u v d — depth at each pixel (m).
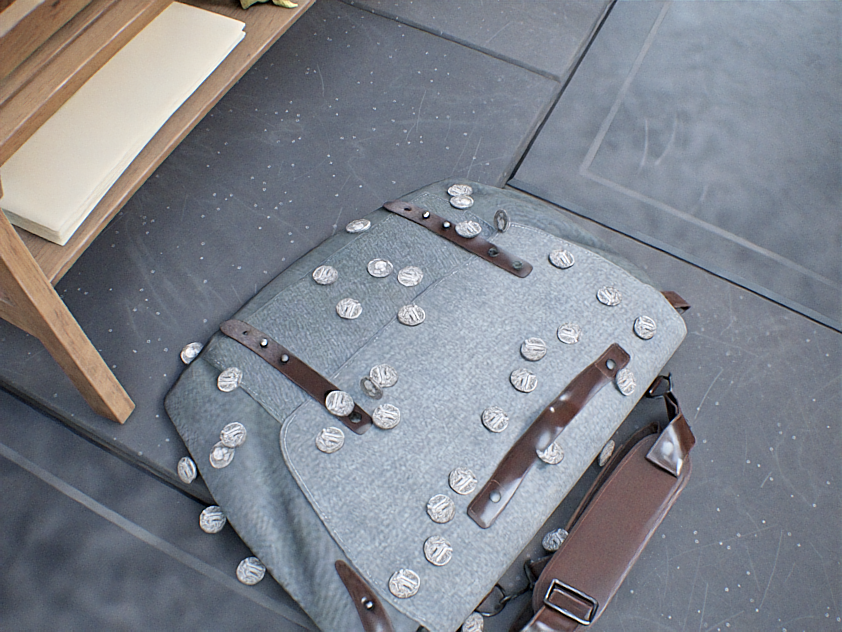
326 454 0.798
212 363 0.867
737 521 0.855
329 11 1.228
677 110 1.176
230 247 0.986
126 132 0.841
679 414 0.848
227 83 0.912
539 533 0.834
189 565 0.786
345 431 0.811
